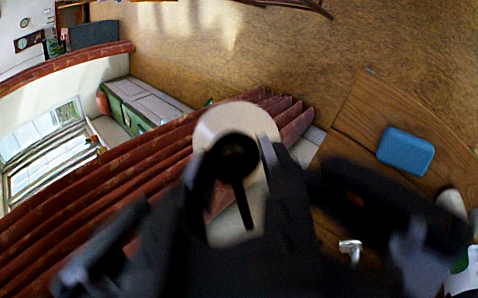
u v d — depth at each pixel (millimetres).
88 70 1700
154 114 1630
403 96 207
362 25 638
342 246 380
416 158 207
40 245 248
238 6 970
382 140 244
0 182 1007
